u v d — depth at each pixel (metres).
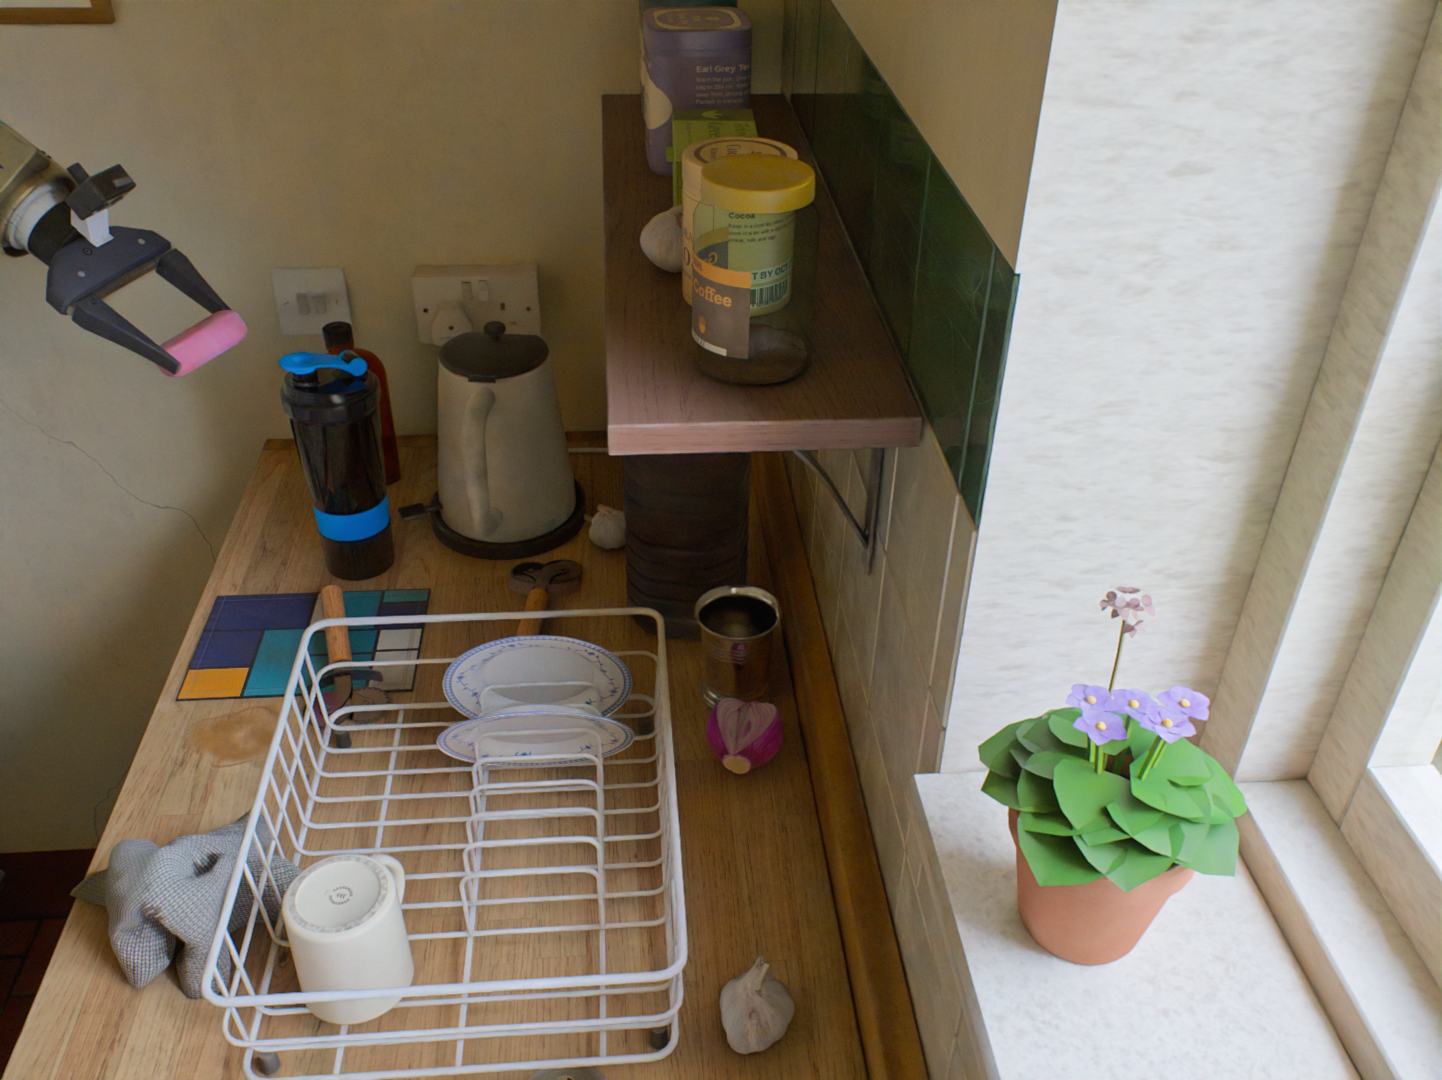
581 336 1.596
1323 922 0.688
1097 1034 0.655
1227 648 0.771
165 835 1.091
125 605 1.773
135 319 1.533
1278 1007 0.670
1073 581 0.731
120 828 1.097
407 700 1.237
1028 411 0.662
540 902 1.041
